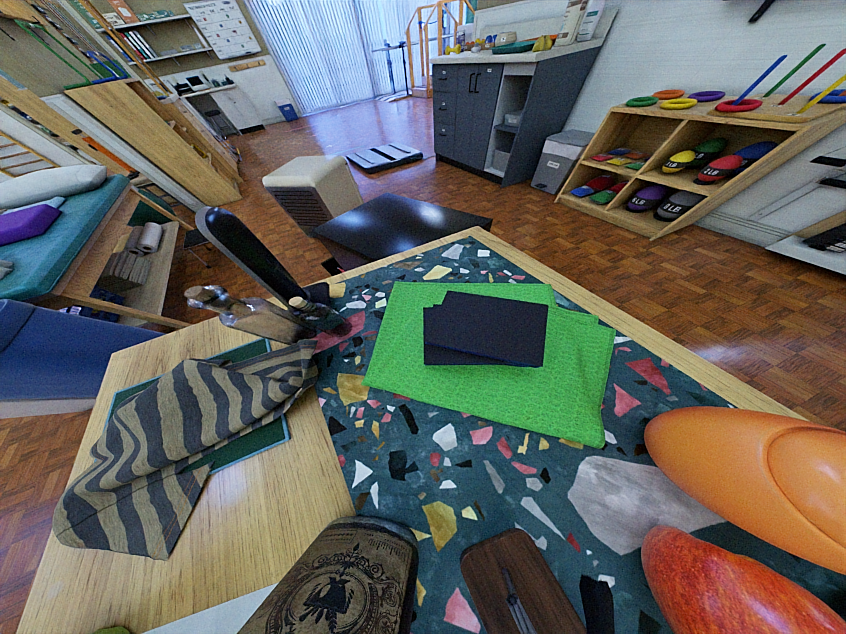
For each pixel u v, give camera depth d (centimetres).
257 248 18.8
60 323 74.9
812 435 10.8
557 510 16.2
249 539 17.4
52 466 91.8
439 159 241.7
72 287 88.8
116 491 20.1
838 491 9.2
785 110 78.7
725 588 10.1
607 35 117.8
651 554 12.6
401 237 54.4
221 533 17.9
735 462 11.4
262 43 395.2
